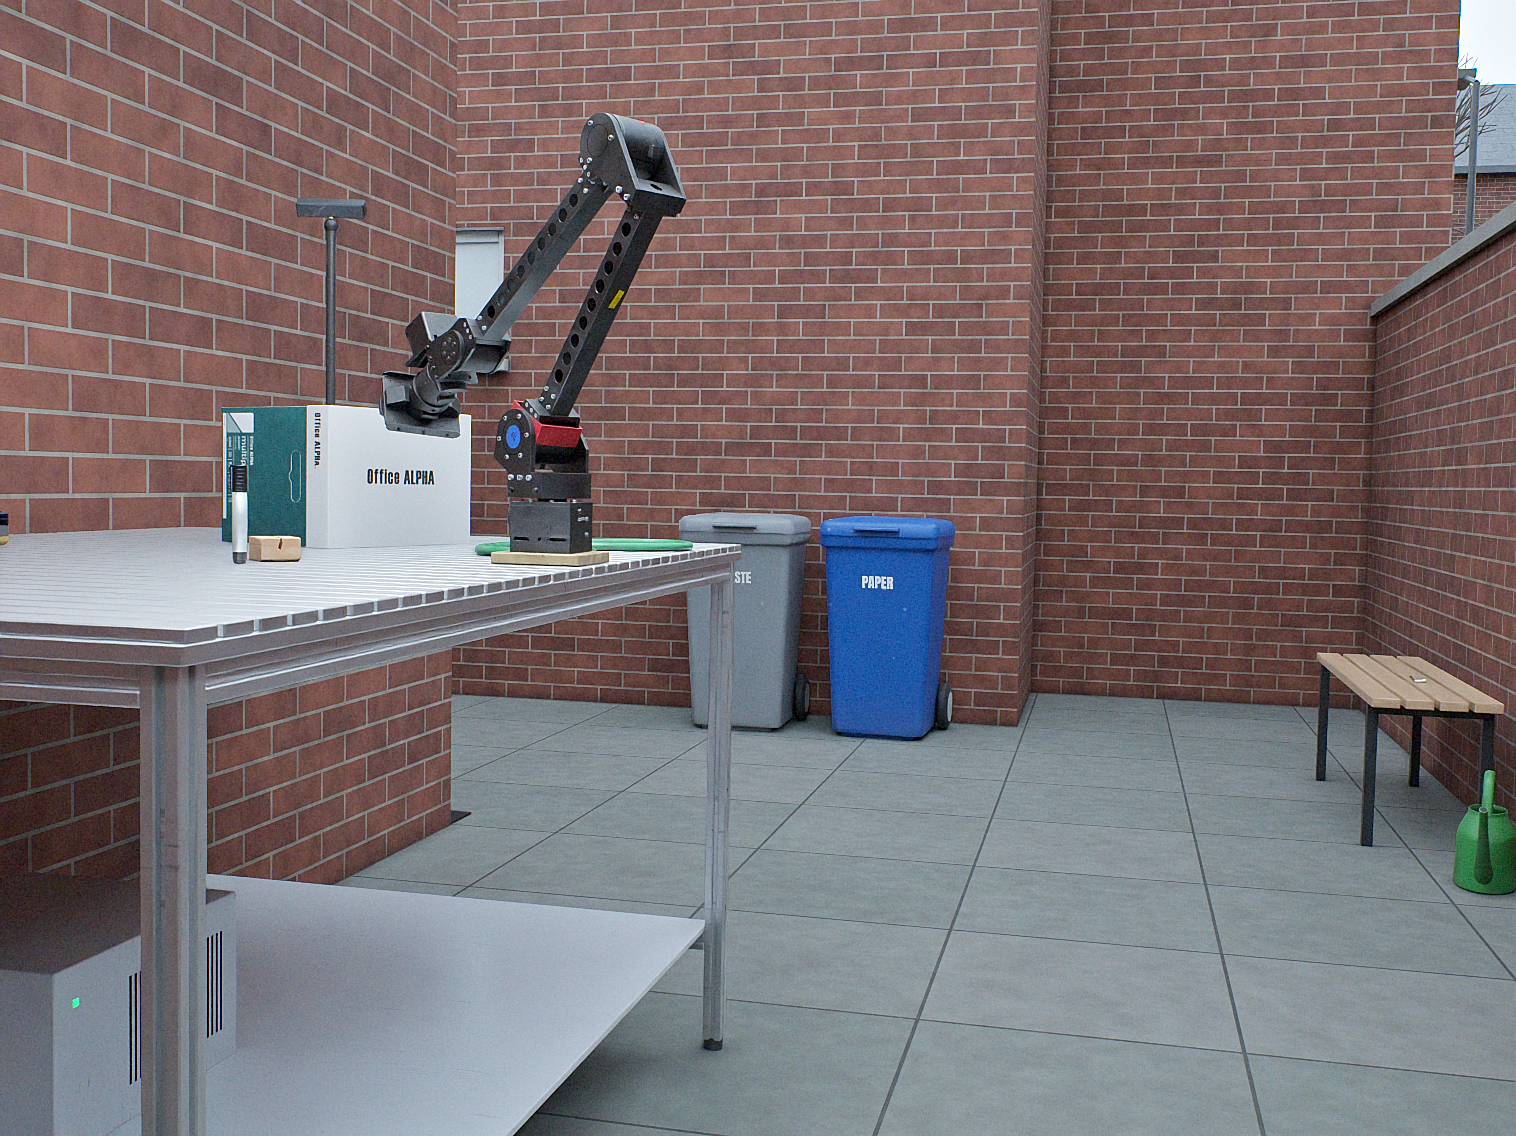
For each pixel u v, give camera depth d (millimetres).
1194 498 7219
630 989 2347
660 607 6723
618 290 1873
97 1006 1772
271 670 1231
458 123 6831
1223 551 7201
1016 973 3163
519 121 6762
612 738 5896
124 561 1830
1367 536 7042
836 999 2981
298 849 3557
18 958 1748
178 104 3009
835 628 5990
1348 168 6982
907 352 6406
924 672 5922
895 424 6434
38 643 1113
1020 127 6248
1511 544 4501
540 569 1850
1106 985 3099
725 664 2656
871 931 3437
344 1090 1942
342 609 1306
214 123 3130
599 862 4000
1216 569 7213
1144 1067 2665
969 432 6363
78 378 2748
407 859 3989
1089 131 7248
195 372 3095
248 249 3268
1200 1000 3020
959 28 6289
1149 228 7203
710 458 6633
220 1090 1934
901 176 6373
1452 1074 2663
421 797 4190
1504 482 4607
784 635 6061
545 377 6793
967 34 6282
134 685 1115
